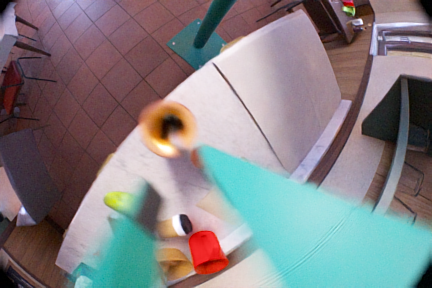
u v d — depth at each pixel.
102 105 0.944
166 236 0.315
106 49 0.817
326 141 0.452
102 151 1.032
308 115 0.429
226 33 1.106
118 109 1.004
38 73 0.533
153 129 0.125
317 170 0.428
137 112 1.067
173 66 1.062
